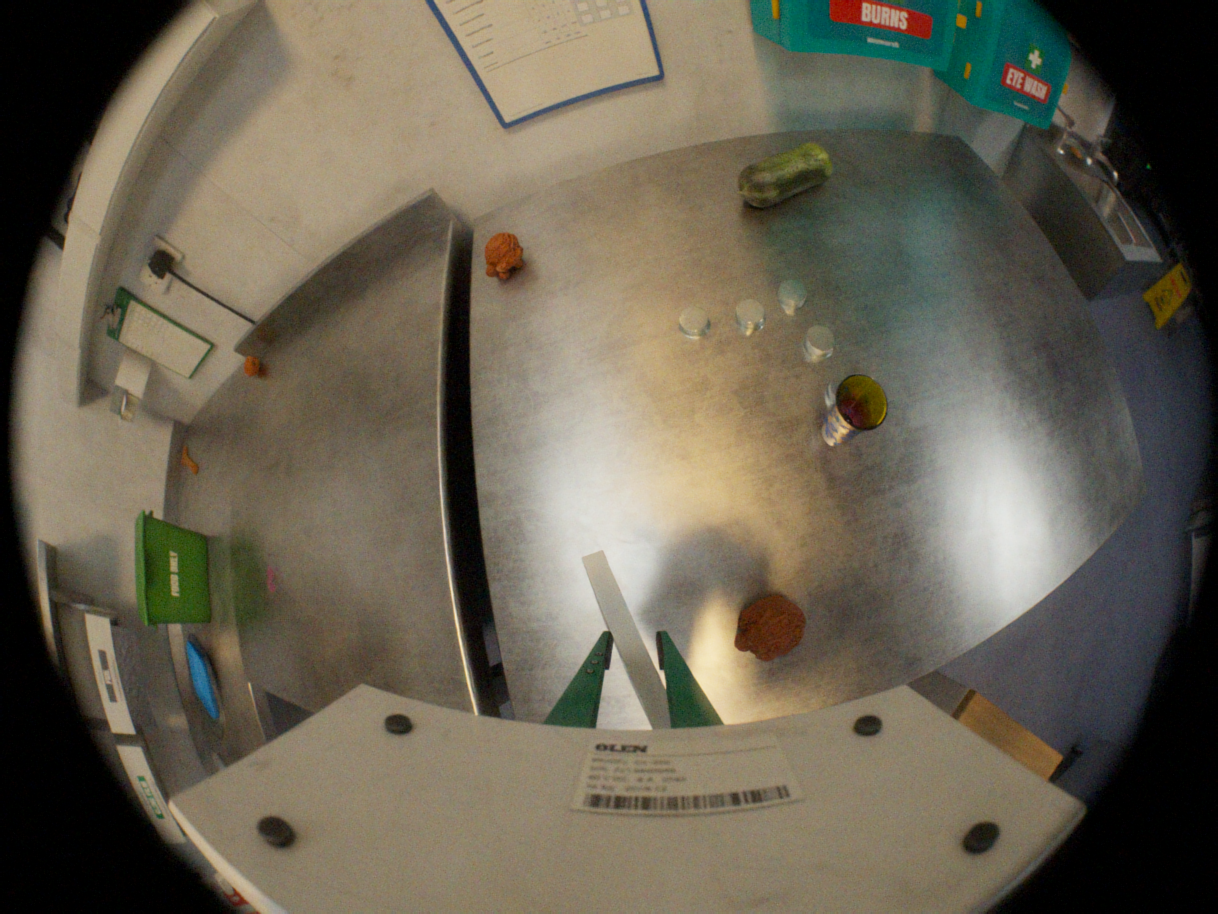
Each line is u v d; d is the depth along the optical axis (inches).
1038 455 9.00
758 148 16.45
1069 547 7.36
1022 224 11.10
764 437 12.55
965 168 12.96
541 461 14.34
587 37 11.32
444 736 2.23
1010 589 8.22
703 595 11.65
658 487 13.01
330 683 12.89
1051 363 9.43
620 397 14.26
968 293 11.54
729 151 16.80
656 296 15.10
